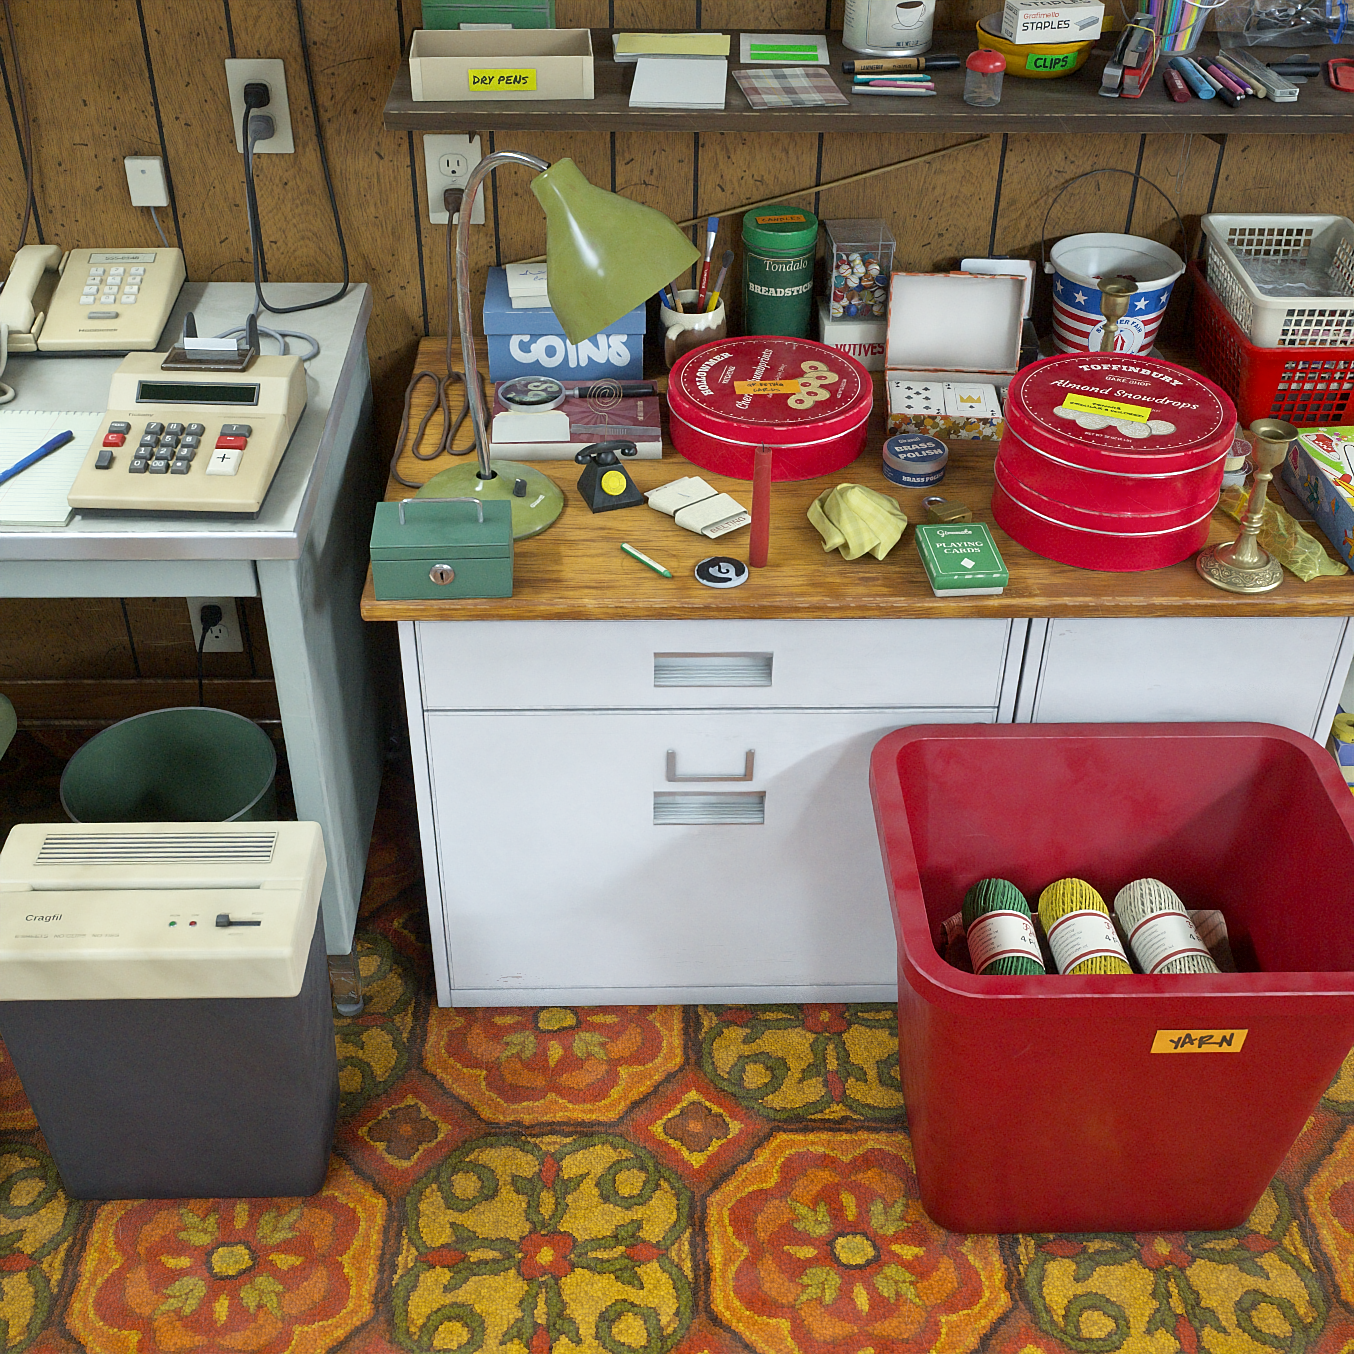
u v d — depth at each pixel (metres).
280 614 1.748
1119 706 1.895
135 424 1.752
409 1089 2.050
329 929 2.019
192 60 2.033
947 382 2.108
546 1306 1.817
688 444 1.972
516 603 1.743
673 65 1.873
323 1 1.996
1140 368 1.877
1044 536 1.811
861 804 1.971
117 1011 1.716
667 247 1.607
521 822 1.973
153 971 1.673
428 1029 2.127
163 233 2.144
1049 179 2.148
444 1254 1.867
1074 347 2.141
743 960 2.120
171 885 1.743
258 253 2.178
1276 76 1.845
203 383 1.778
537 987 2.138
